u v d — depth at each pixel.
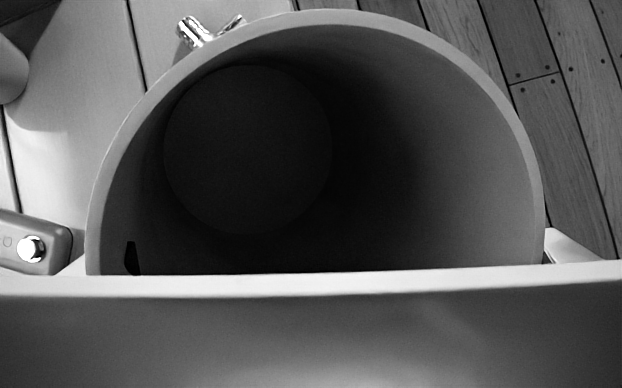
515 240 0.117
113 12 0.482
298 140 0.223
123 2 0.483
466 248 0.134
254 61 0.193
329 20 0.094
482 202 0.128
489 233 0.126
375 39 0.107
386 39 0.104
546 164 1.392
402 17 1.442
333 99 0.201
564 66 1.410
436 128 0.137
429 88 0.123
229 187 0.221
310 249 0.201
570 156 1.390
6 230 0.441
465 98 0.112
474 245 0.131
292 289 0.063
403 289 0.063
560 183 1.386
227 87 0.214
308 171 0.226
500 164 0.116
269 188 0.224
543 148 1.395
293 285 0.064
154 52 0.476
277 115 0.220
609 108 1.395
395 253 0.163
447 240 0.142
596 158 1.386
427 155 0.149
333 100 0.202
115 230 0.109
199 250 0.190
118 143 0.091
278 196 0.226
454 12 1.437
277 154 0.223
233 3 0.476
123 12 0.481
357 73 0.152
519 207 0.114
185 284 0.064
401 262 0.158
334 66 0.158
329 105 0.211
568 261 0.111
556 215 1.379
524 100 1.408
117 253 0.110
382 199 0.180
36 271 0.437
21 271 0.441
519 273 0.065
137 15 0.480
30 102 0.479
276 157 0.223
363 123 0.186
